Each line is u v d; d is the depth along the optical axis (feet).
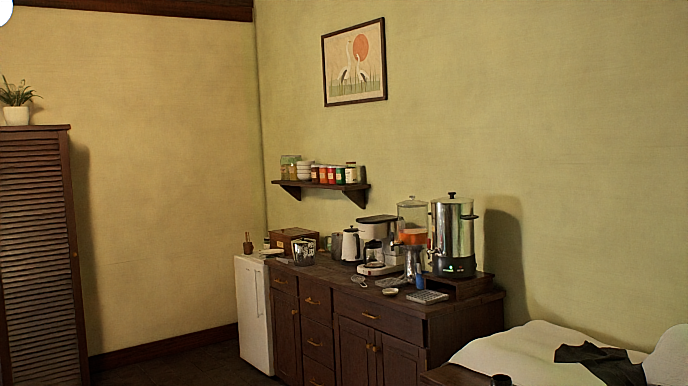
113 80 14.481
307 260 12.318
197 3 15.447
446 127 10.697
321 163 14.320
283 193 16.067
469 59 10.087
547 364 7.497
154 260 15.303
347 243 12.210
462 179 10.492
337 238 12.821
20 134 12.126
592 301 8.582
